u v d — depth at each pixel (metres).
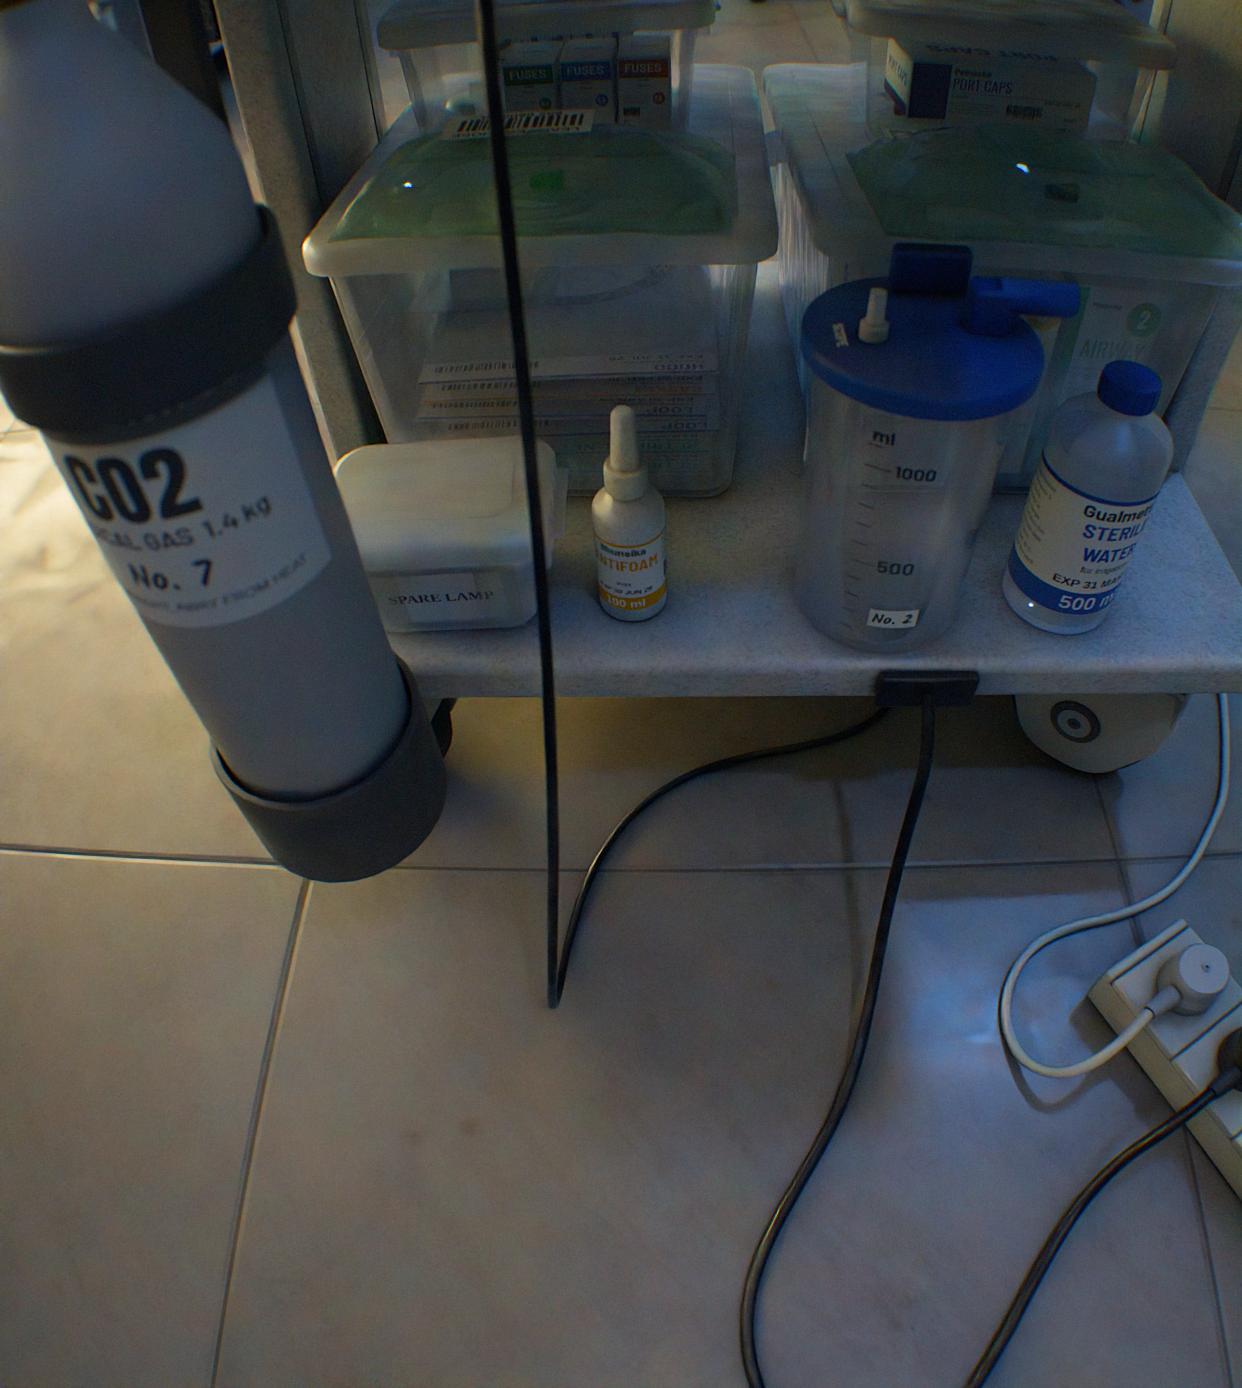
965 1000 0.606
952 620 0.571
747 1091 0.573
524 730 0.759
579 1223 0.523
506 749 0.747
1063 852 0.674
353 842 0.472
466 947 0.640
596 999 0.615
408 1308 0.489
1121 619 0.570
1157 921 0.634
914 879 0.665
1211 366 0.595
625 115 0.576
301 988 0.620
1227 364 1.111
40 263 0.235
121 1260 0.497
